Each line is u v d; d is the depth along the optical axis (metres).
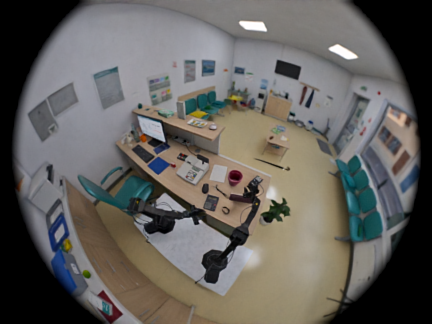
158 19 0.978
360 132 1.518
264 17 1.170
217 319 0.416
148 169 1.180
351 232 0.735
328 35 0.776
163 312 0.284
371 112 1.082
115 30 0.609
